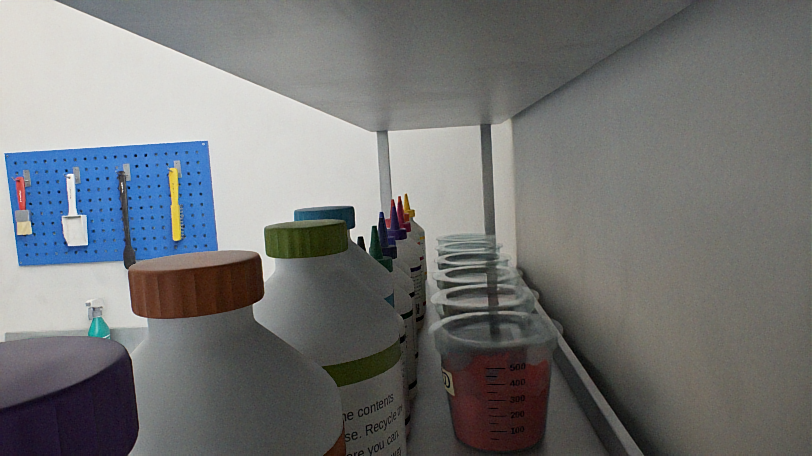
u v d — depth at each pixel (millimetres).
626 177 529
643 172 484
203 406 176
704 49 363
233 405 179
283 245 296
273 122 2173
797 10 268
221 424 174
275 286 300
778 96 286
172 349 188
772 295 301
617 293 576
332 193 2189
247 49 374
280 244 297
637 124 492
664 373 460
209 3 268
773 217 296
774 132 291
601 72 592
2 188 2256
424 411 626
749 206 319
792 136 277
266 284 307
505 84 631
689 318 407
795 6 269
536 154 1021
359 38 361
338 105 744
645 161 478
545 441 545
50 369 92
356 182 2180
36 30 2185
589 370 711
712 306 370
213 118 2184
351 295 300
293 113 2165
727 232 345
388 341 300
